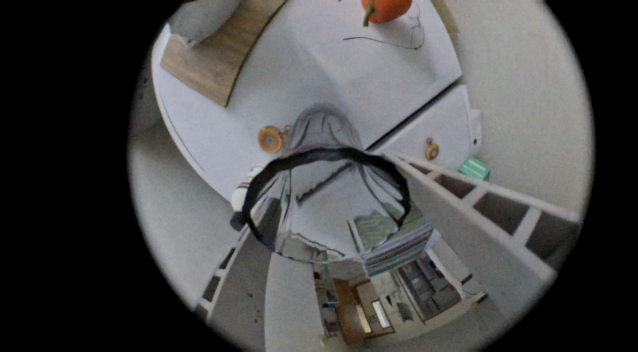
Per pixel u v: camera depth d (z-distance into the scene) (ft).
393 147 0.969
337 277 8.659
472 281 0.921
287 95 0.616
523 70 0.470
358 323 4.915
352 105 0.746
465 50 0.958
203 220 1.375
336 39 0.574
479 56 0.853
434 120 1.000
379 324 6.013
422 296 5.823
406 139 0.979
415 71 0.773
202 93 0.380
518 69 0.518
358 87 0.716
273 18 0.408
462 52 1.012
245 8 0.286
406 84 0.791
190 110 0.380
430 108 0.964
